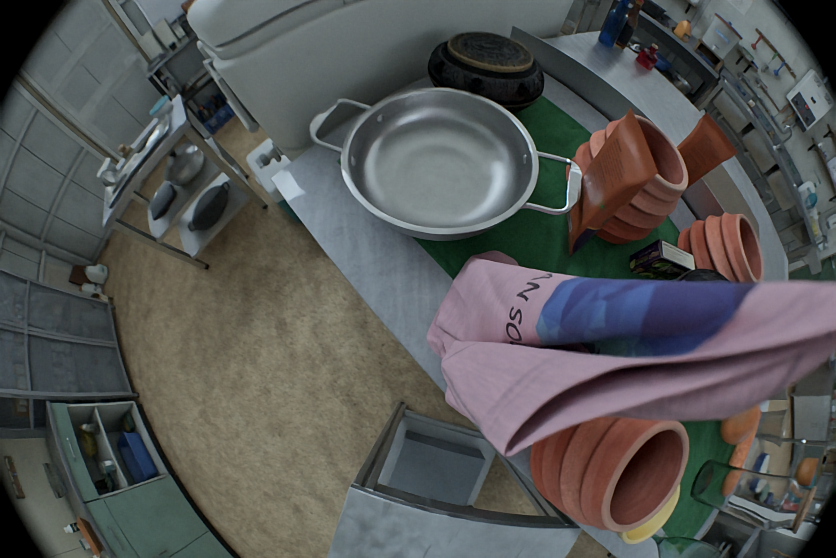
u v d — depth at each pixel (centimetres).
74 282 101.4
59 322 57.7
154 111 56.7
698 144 20.6
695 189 31.0
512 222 33.5
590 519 14.9
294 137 37.8
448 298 30.2
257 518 98.2
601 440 17.3
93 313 97.0
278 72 24.5
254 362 118.0
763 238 33.0
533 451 25.4
